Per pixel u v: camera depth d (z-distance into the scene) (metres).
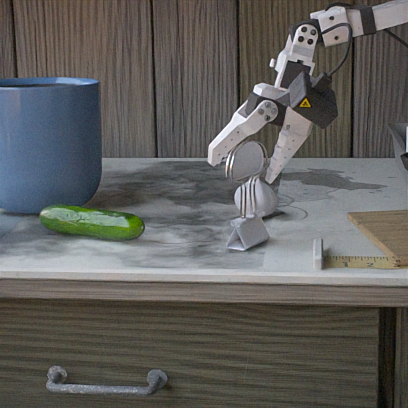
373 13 0.908
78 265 0.927
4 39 1.511
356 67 1.444
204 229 1.050
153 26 1.578
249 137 1.492
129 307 0.954
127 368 0.970
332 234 1.017
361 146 1.471
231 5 1.448
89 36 1.491
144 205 1.174
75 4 1.483
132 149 1.524
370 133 1.464
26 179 1.087
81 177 1.113
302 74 0.878
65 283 0.923
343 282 0.879
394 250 0.913
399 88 1.442
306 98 0.853
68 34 1.495
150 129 1.512
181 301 0.912
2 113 1.075
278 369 0.947
